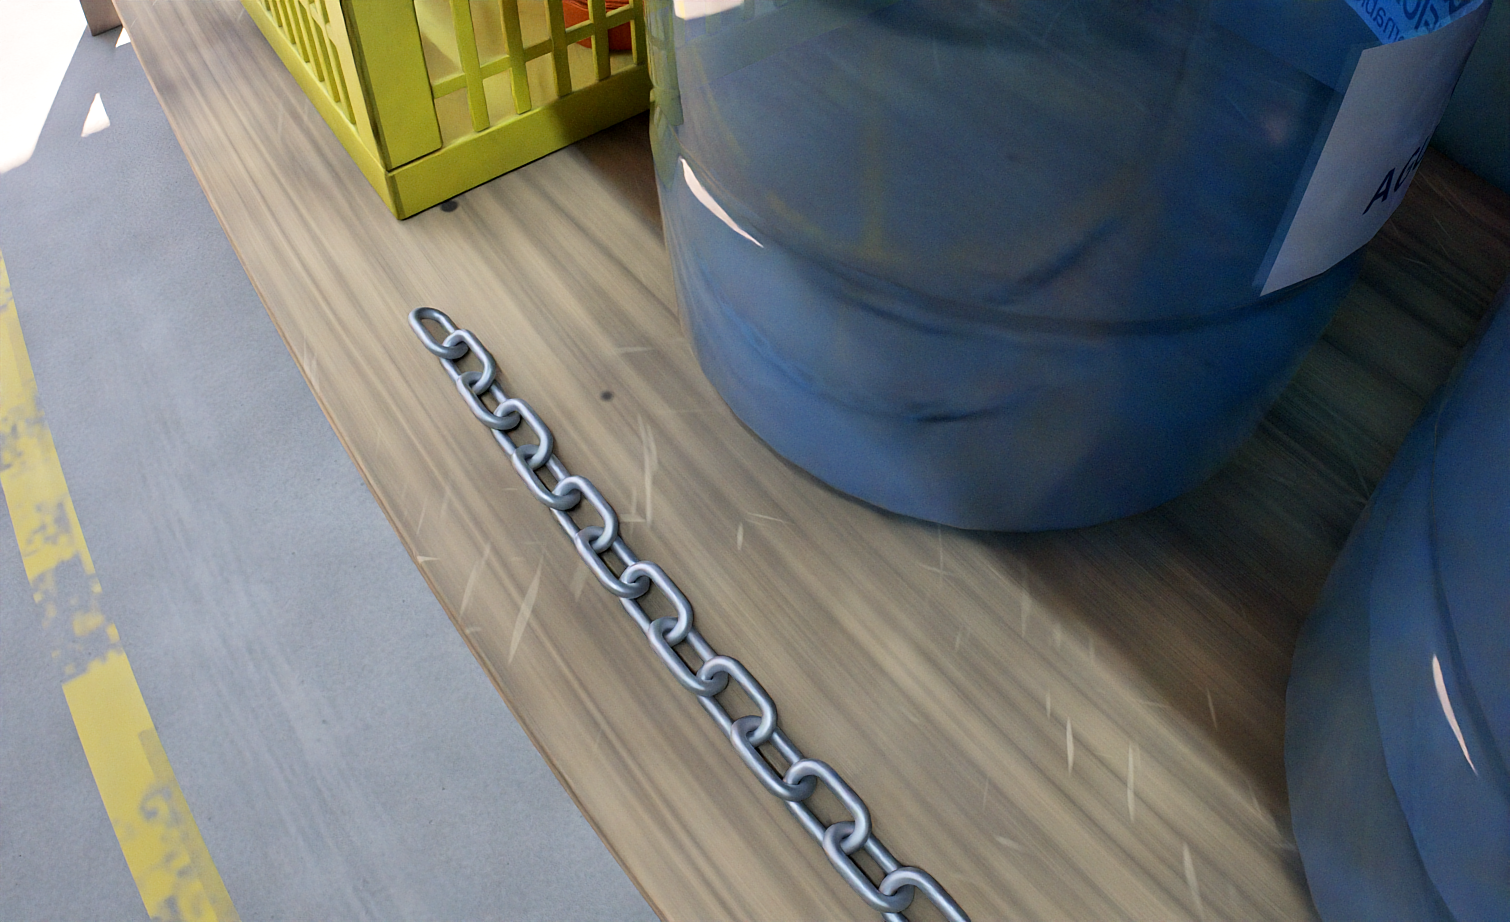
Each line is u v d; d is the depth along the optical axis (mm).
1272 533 377
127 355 661
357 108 467
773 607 356
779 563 369
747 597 359
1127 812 302
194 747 473
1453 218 509
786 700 331
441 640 529
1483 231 502
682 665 328
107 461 598
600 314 455
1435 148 570
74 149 820
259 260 473
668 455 402
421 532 373
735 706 330
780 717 327
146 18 627
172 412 629
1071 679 336
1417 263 484
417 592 549
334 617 535
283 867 434
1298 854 288
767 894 285
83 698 484
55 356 656
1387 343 446
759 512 385
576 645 344
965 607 357
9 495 572
